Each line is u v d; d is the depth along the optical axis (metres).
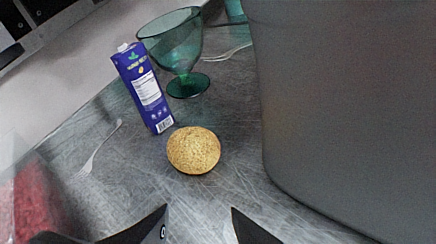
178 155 0.190
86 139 0.376
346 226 0.097
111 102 0.411
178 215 0.158
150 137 0.275
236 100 0.222
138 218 0.181
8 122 0.339
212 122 0.223
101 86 0.408
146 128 0.297
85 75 0.385
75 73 0.374
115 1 0.372
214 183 0.160
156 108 0.246
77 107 0.395
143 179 0.221
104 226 0.195
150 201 0.190
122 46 0.228
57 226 0.171
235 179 0.149
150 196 0.196
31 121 0.359
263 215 0.114
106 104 0.406
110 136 0.332
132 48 0.214
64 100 0.378
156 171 0.219
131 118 0.345
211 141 0.176
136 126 0.317
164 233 0.072
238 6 0.392
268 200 0.118
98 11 0.362
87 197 0.248
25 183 0.269
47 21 0.305
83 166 0.311
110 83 0.405
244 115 0.196
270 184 0.125
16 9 0.279
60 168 0.344
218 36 0.387
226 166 0.165
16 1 0.294
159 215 0.075
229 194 0.142
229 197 0.140
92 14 0.358
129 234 0.062
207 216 0.139
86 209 0.231
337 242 0.095
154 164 0.230
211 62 0.328
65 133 0.380
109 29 0.382
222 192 0.148
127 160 0.265
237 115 0.203
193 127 0.205
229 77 0.264
